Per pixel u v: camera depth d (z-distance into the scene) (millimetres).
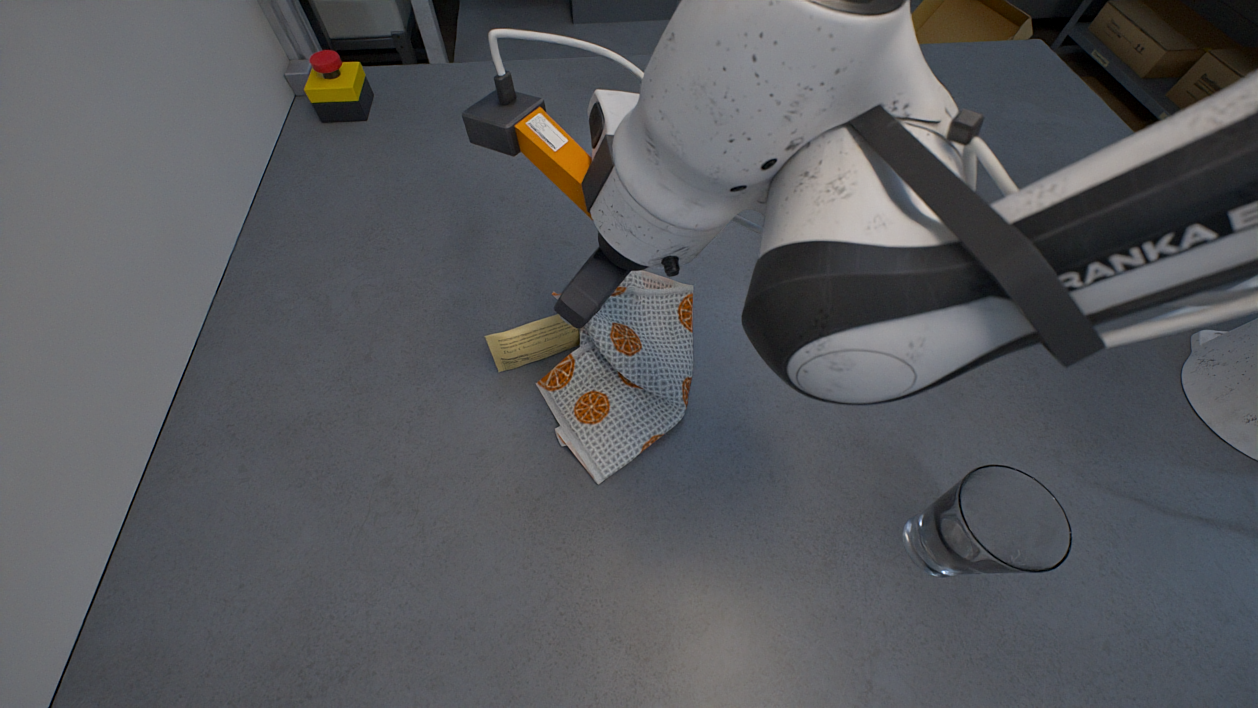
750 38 195
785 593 436
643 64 862
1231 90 140
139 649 408
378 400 527
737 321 585
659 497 478
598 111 333
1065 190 162
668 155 251
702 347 566
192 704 390
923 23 1834
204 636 414
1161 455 507
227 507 468
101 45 475
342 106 747
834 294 200
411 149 737
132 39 509
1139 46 1877
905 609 431
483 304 593
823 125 238
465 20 1843
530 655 410
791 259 218
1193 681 407
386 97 803
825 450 505
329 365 548
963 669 409
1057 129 784
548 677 402
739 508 474
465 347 562
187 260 557
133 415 478
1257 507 481
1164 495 486
